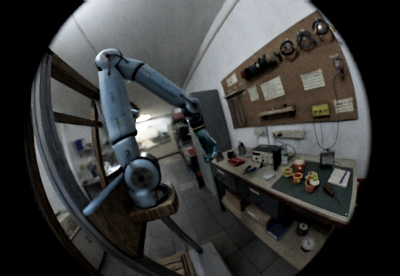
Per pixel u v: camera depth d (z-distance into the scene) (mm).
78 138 1866
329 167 322
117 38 776
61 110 1272
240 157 1019
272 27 467
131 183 252
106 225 137
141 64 300
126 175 250
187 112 397
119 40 820
